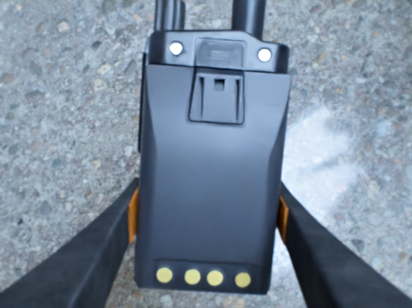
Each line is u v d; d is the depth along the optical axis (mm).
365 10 382
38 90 401
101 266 107
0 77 407
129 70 395
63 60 403
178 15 149
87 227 121
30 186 386
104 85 395
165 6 146
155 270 146
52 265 100
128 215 141
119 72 396
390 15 379
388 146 361
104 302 110
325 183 361
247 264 146
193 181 142
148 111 140
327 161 364
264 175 142
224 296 354
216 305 353
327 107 371
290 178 364
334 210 357
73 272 96
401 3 380
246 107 140
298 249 122
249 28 147
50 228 378
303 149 367
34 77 403
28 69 405
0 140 396
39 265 100
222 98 137
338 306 86
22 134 395
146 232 144
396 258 346
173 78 141
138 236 147
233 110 140
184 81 141
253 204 143
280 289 350
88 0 411
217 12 396
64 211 379
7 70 407
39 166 388
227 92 137
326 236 117
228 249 145
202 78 141
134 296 361
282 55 145
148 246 144
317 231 120
